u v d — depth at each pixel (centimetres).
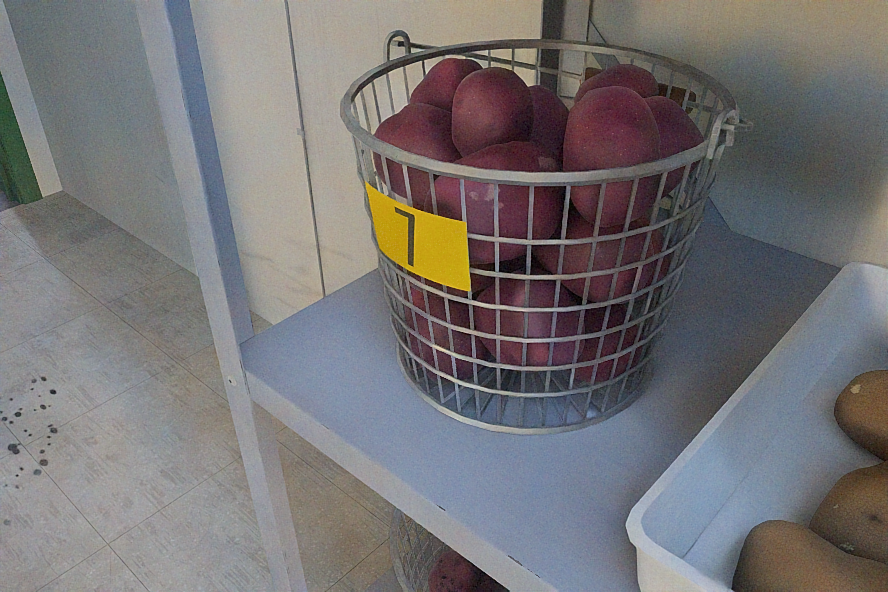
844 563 36.6
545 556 44.6
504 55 87.3
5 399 140.3
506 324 49.1
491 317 50.1
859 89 63.1
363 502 118.4
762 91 68.8
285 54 115.7
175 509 117.9
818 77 65.0
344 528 114.3
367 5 99.0
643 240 46.3
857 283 59.9
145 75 150.3
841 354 59.1
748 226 75.5
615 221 42.9
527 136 49.1
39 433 132.6
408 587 68.2
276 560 74.1
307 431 56.5
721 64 70.4
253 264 152.9
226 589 105.8
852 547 39.6
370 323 64.4
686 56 72.4
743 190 74.3
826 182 68.4
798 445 51.2
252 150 134.4
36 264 180.9
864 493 41.1
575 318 49.3
